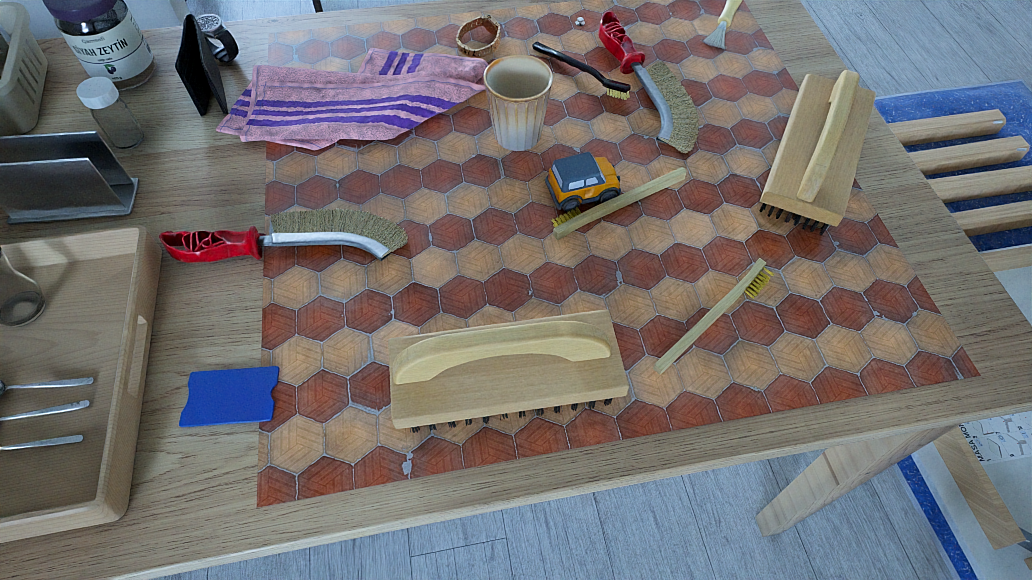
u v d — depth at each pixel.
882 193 0.836
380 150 0.871
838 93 0.777
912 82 2.084
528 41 0.998
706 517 1.347
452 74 0.899
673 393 0.683
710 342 0.716
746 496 1.371
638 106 0.921
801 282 0.760
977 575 1.286
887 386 0.689
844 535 1.331
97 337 0.708
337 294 0.746
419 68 0.947
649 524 1.338
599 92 0.936
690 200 0.827
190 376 0.687
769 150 0.876
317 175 0.845
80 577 0.585
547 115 0.910
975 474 1.309
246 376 0.686
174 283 0.754
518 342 0.592
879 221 0.810
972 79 2.092
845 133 0.815
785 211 0.818
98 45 0.865
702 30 1.015
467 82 0.898
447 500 0.622
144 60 0.920
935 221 0.812
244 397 0.673
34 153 0.775
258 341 0.714
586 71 0.934
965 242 0.795
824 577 1.288
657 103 0.899
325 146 0.870
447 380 0.629
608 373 0.632
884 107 2.015
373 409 0.671
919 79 2.092
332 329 0.722
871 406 0.678
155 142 0.876
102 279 0.749
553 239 0.792
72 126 0.891
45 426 0.654
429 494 0.625
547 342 0.598
